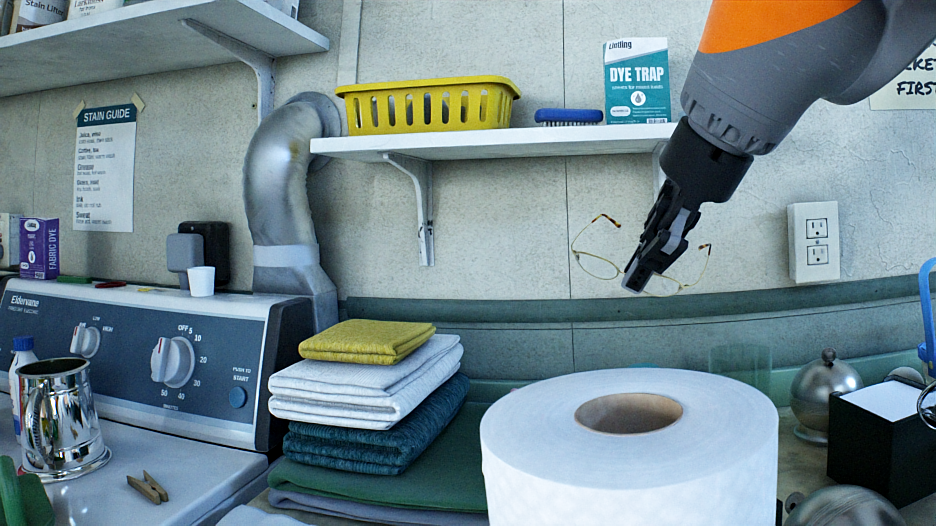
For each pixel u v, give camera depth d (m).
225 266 0.715
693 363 0.724
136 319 0.557
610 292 0.734
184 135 0.754
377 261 0.736
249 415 0.513
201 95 0.761
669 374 0.249
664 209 0.459
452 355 0.615
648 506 0.139
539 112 0.645
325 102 0.755
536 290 0.734
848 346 0.727
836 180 0.752
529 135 0.595
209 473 0.427
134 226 0.736
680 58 0.768
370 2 0.776
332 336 0.513
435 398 0.553
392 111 0.651
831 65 0.367
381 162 0.751
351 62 0.761
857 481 0.443
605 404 0.220
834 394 0.503
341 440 0.450
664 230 0.422
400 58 0.767
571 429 0.185
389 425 0.450
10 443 0.375
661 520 0.139
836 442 0.482
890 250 0.741
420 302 0.726
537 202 0.747
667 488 0.141
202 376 0.530
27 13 0.599
